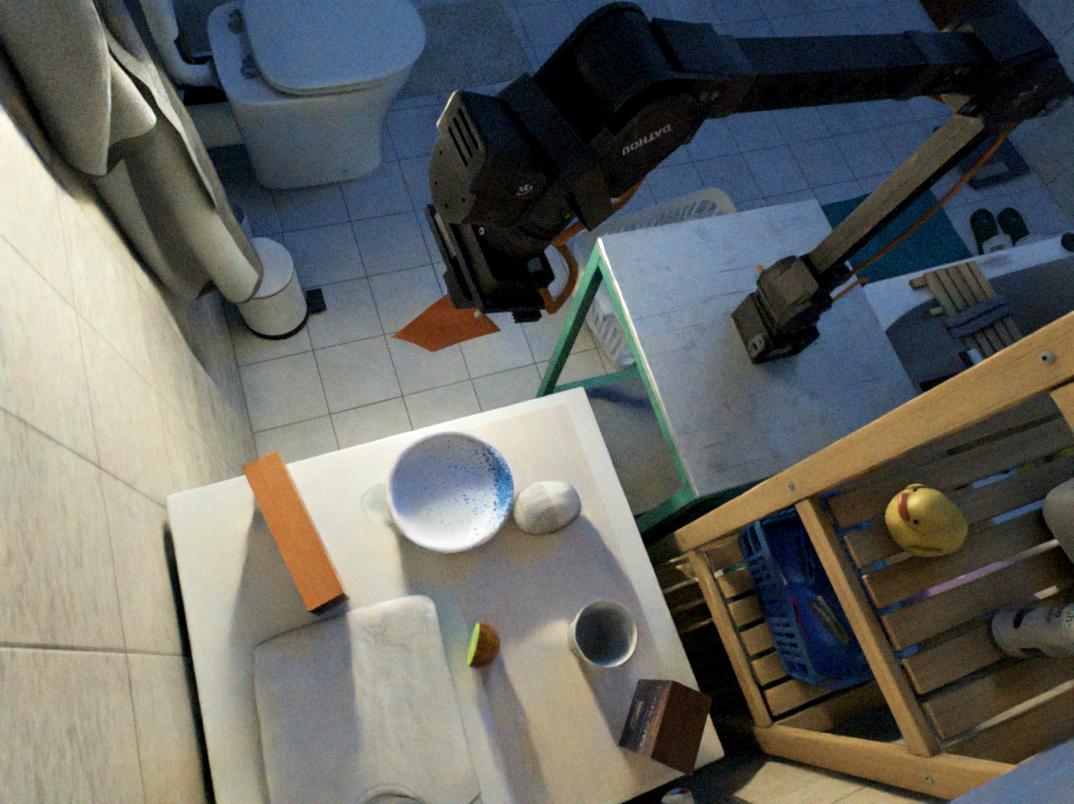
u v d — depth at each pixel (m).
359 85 1.702
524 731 0.845
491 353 1.968
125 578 0.721
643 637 0.911
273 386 1.822
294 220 2.015
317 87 1.660
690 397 1.040
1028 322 2.087
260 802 0.774
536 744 0.842
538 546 0.931
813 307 0.930
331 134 1.874
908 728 0.647
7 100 0.768
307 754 0.787
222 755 0.784
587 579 0.926
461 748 0.813
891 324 1.532
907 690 0.647
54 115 0.812
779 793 0.818
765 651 1.141
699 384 1.051
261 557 0.867
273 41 1.666
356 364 1.885
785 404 1.064
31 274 0.698
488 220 0.433
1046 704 0.660
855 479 0.714
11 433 0.572
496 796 0.816
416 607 0.857
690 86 0.391
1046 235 2.524
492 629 0.841
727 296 1.121
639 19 0.394
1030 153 2.640
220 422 1.411
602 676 0.884
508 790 0.820
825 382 1.092
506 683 0.861
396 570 0.889
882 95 0.528
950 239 2.424
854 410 1.082
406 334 0.602
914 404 0.534
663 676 0.897
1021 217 2.495
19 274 0.671
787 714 1.171
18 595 0.519
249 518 0.882
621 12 0.392
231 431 1.500
